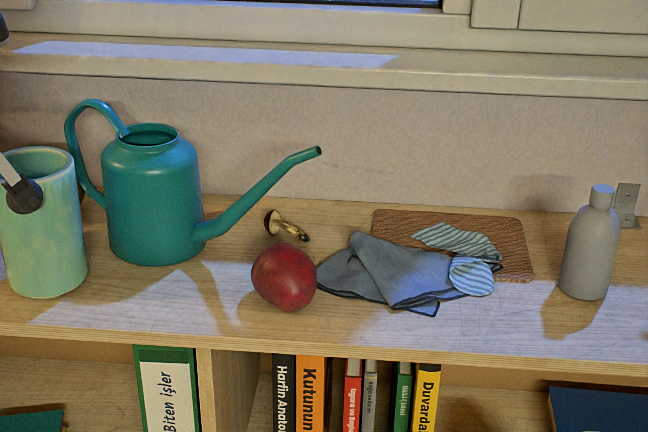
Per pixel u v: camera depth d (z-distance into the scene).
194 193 0.988
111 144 0.979
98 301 0.935
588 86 1.013
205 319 0.908
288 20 1.093
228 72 1.043
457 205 1.163
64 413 1.246
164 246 0.987
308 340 0.877
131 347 1.333
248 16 1.095
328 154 1.139
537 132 1.097
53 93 1.127
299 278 0.897
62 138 1.161
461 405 1.277
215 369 0.930
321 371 0.961
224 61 1.039
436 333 0.892
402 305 0.934
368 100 1.094
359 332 0.891
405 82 1.030
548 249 1.056
